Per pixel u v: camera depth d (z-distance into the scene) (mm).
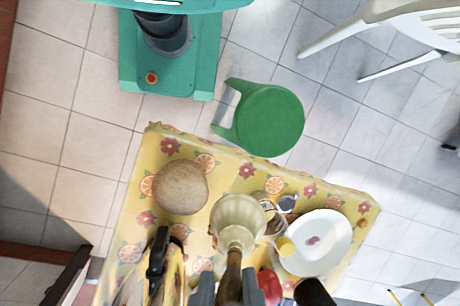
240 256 209
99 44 1011
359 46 1228
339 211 564
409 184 1570
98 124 1104
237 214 255
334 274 624
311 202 541
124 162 1180
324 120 1315
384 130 1409
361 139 1397
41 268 1116
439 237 1781
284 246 346
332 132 1347
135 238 485
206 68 995
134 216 470
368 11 759
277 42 1146
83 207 1206
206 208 495
